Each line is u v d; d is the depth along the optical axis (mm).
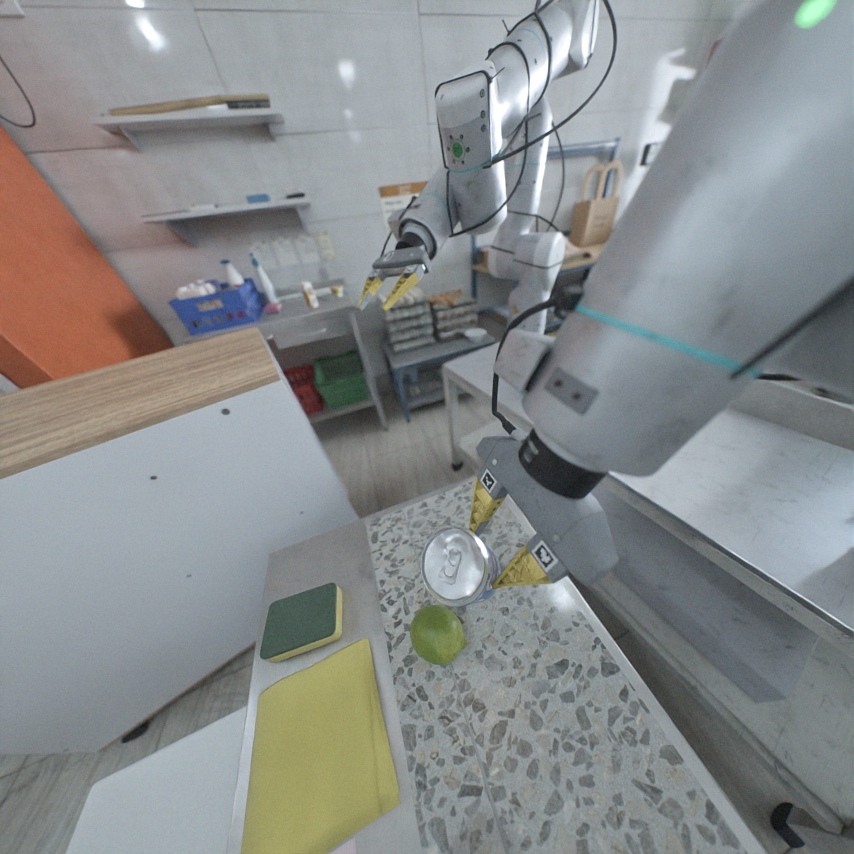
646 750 258
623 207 2004
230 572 716
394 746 280
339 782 261
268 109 1090
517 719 283
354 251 1572
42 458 415
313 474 719
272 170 1275
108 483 476
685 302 109
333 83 1191
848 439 656
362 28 1135
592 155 1727
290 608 365
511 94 429
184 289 1140
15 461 407
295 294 1552
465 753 269
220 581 711
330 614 354
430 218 512
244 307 1219
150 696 760
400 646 342
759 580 424
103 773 768
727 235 98
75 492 456
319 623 348
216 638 799
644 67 1558
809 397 694
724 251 99
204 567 664
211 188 1240
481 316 2105
